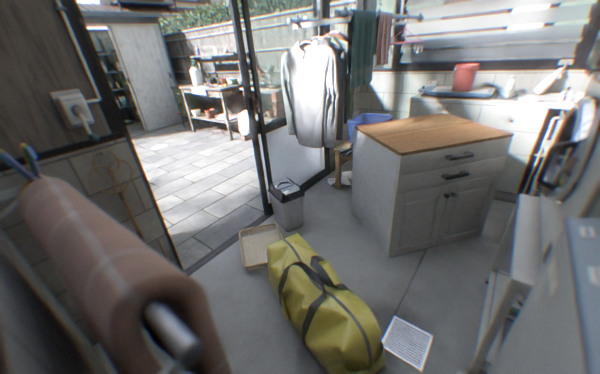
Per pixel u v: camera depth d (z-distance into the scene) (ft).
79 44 3.538
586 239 1.896
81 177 3.917
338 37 6.430
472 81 7.069
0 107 3.126
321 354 3.632
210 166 11.558
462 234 6.186
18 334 1.539
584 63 6.415
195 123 18.893
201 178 10.520
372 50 5.780
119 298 1.293
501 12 12.998
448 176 5.085
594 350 1.275
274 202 7.065
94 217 1.991
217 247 6.720
